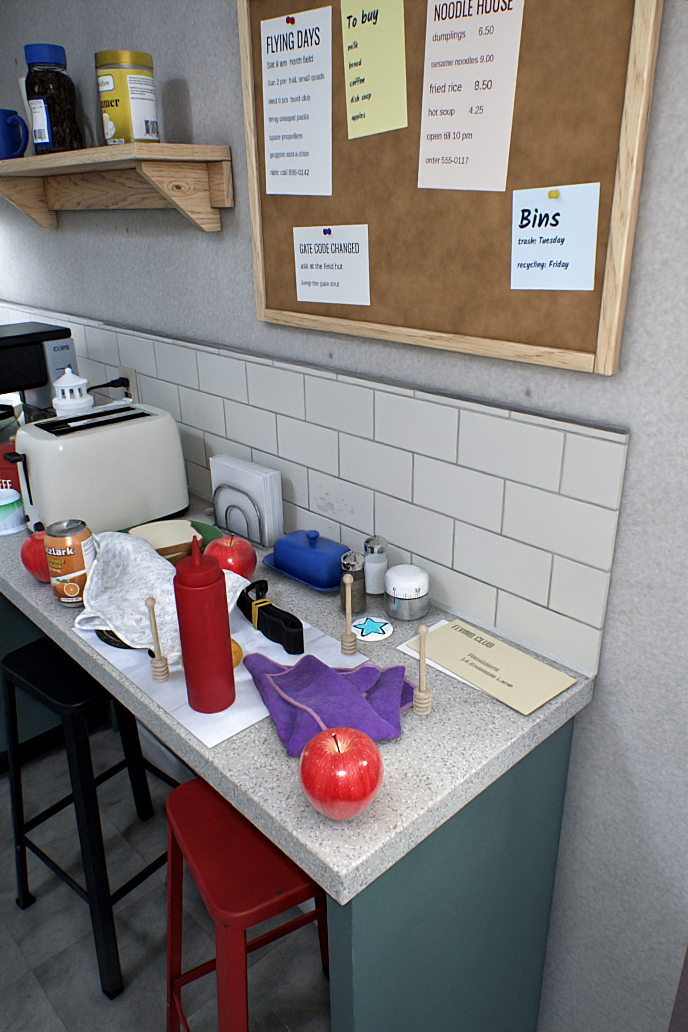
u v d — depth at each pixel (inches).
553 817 38.59
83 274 62.73
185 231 50.09
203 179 45.34
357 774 26.09
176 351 54.60
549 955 43.42
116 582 42.86
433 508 39.83
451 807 29.04
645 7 25.34
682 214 26.97
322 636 38.77
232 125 43.62
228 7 41.14
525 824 36.37
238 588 40.29
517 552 36.46
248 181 42.88
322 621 40.25
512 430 34.67
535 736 32.54
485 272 33.23
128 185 52.47
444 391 37.19
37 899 66.27
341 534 46.28
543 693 33.84
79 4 51.87
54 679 53.88
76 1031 55.59
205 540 49.30
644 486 30.97
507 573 37.30
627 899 37.87
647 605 32.40
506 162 30.98
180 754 32.52
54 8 54.42
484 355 34.20
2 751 77.78
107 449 48.31
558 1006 44.09
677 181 26.78
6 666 55.52
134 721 68.85
